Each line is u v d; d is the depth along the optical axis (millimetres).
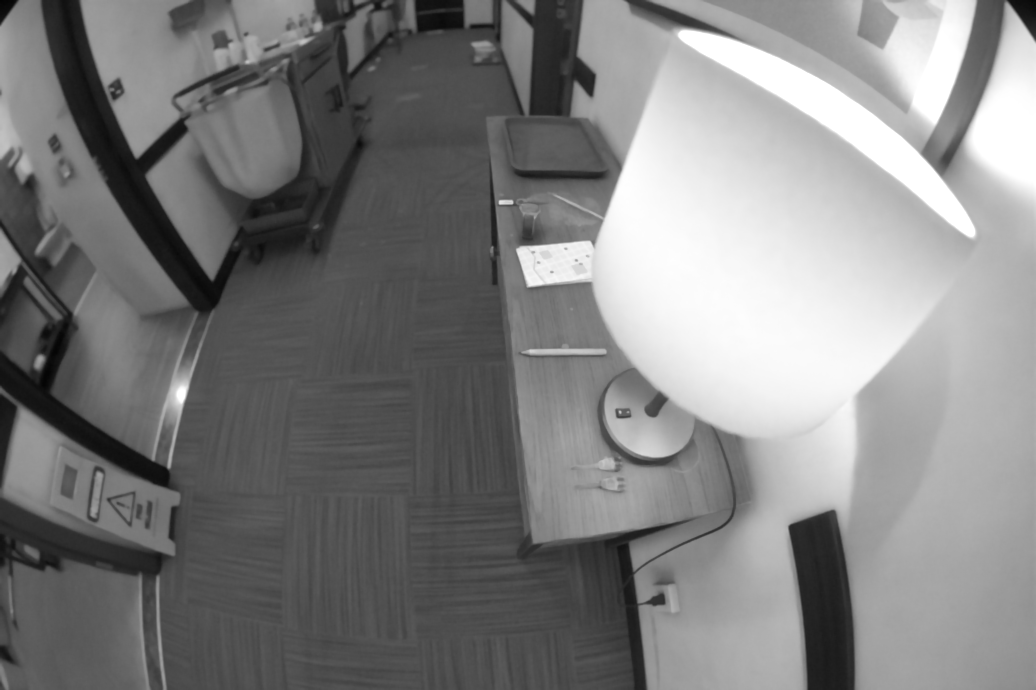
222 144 1162
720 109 132
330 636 986
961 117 88
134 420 1311
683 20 436
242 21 1271
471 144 2432
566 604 1086
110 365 1464
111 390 1383
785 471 436
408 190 2125
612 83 870
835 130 92
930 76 101
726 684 487
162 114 963
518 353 603
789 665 344
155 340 1558
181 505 1146
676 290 208
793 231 134
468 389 1466
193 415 1354
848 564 292
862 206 103
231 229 1771
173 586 967
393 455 1326
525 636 1031
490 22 4991
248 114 1091
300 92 1331
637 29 640
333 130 1780
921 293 113
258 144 1237
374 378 1479
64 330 1558
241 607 987
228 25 1162
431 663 972
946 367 183
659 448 501
